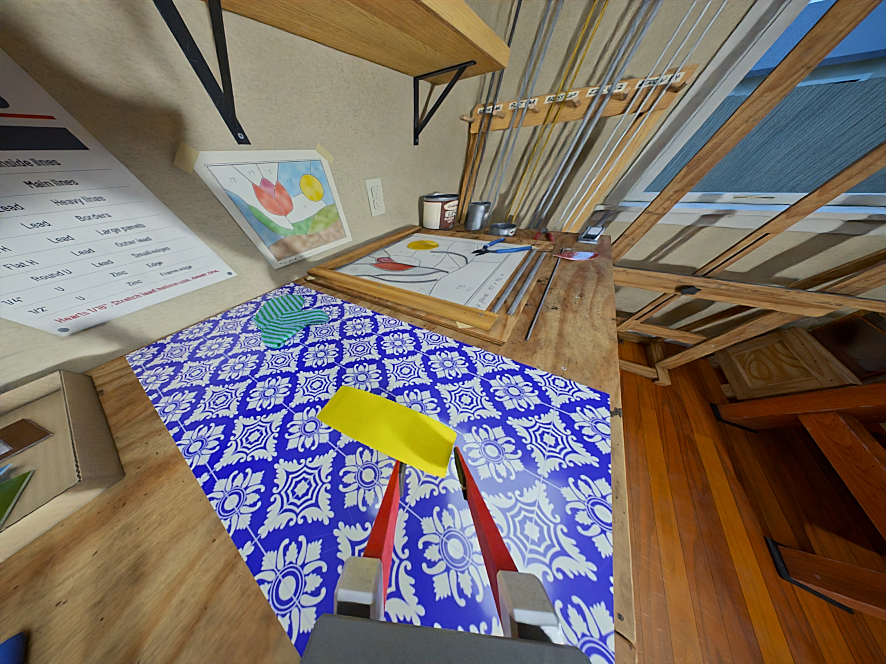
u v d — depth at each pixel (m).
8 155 0.197
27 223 0.220
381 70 0.435
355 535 0.154
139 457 0.207
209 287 0.382
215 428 0.225
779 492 0.681
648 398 0.958
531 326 0.319
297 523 0.161
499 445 0.196
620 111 0.582
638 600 0.536
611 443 0.192
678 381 1.016
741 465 0.743
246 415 0.235
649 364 1.096
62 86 0.203
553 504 0.161
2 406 0.249
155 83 0.241
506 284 0.405
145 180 0.268
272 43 0.297
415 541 0.150
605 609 0.123
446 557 0.143
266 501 0.173
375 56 0.388
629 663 0.110
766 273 0.821
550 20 0.646
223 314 0.407
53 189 0.222
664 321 1.150
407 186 0.682
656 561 0.584
